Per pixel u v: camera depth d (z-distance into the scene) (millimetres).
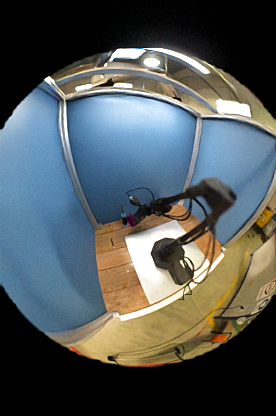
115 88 140
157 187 607
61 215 222
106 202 526
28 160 75
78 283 172
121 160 406
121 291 295
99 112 216
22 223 66
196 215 678
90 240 433
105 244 500
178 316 429
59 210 215
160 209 383
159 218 688
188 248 461
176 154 489
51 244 139
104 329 281
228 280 594
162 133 375
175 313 469
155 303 249
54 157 188
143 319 444
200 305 472
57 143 190
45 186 153
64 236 210
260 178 156
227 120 184
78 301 119
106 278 339
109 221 634
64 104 105
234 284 498
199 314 375
